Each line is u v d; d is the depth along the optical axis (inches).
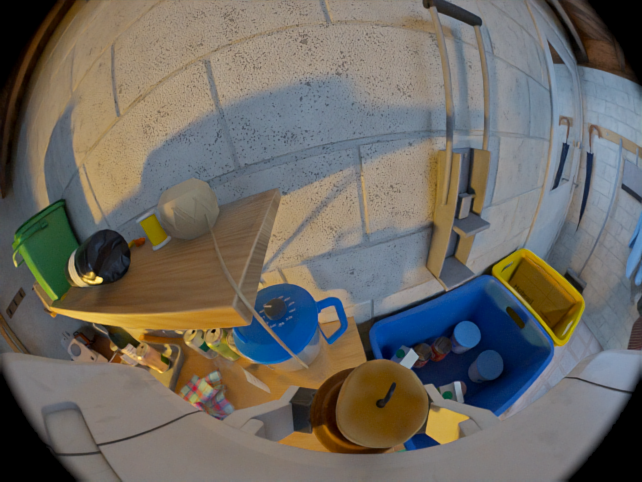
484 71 5.59
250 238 4.90
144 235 10.11
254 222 5.95
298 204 11.08
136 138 6.69
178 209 5.02
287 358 7.19
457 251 14.77
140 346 11.57
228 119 7.80
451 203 10.39
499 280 16.32
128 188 8.07
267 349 7.45
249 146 8.79
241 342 7.99
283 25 5.42
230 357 14.34
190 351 16.04
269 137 8.74
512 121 8.97
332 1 4.71
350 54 6.78
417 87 7.94
